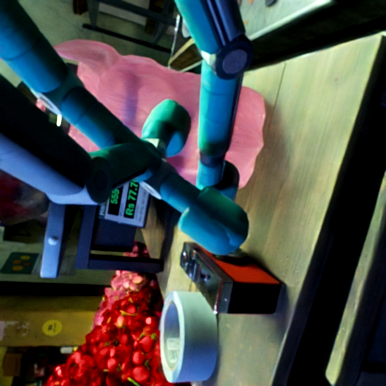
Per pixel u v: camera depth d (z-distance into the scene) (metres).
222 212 0.114
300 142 0.262
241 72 0.096
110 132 0.109
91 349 0.654
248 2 0.692
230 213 0.114
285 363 0.252
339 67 0.230
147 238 0.859
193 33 0.084
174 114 0.146
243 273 0.260
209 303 0.248
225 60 0.089
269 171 0.303
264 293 0.248
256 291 0.245
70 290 1.673
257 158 0.330
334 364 0.161
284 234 0.265
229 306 0.239
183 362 0.340
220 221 0.113
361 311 0.153
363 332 0.155
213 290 0.245
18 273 1.780
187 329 0.348
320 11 0.365
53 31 2.815
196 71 0.849
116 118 0.113
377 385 0.161
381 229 0.147
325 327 0.344
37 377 4.014
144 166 0.113
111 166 0.089
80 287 1.743
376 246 0.148
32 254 2.035
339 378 0.159
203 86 0.104
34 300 1.570
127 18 2.934
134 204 0.579
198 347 0.345
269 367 0.259
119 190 0.575
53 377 0.665
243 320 0.309
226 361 0.330
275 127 0.304
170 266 0.594
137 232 1.158
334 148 0.223
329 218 0.225
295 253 0.248
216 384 0.345
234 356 0.316
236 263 0.281
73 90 0.105
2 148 0.056
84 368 0.573
